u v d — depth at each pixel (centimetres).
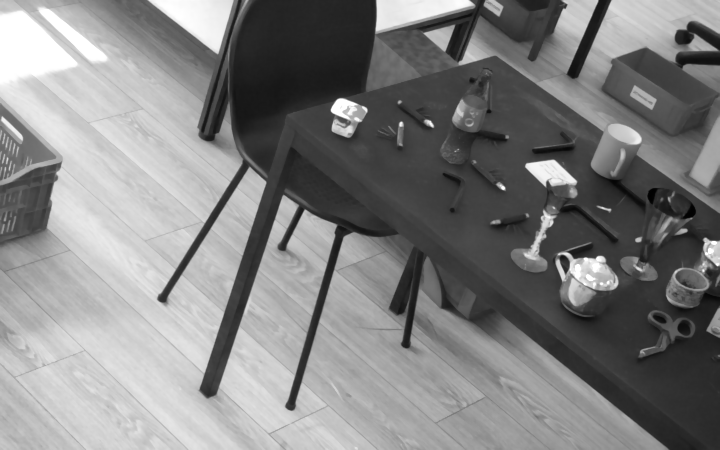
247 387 367.5
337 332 393.1
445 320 409.7
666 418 278.1
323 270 411.8
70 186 409.3
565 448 382.8
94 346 363.7
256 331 384.4
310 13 363.3
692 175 504.5
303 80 369.1
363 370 384.3
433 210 308.3
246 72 350.1
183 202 417.9
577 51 533.8
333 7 368.3
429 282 415.5
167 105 452.8
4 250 381.6
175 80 464.7
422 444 369.2
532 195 323.2
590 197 329.1
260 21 349.8
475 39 540.6
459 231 305.0
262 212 333.0
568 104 522.6
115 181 416.6
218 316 384.8
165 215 411.1
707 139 498.0
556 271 303.7
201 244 405.7
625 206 330.2
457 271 301.8
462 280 301.6
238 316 348.5
